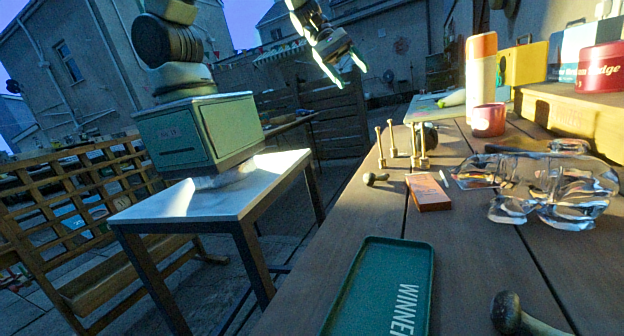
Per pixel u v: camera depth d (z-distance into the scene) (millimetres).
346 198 480
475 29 2881
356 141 3047
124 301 1216
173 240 1348
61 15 7810
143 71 8044
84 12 7312
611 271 221
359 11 7423
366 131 2870
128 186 1251
